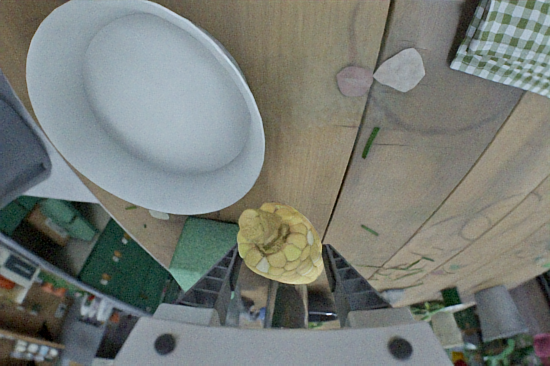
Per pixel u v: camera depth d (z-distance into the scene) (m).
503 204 0.210
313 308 0.430
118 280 1.541
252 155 0.146
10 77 0.132
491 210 0.221
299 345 0.051
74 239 1.360
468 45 0.097
